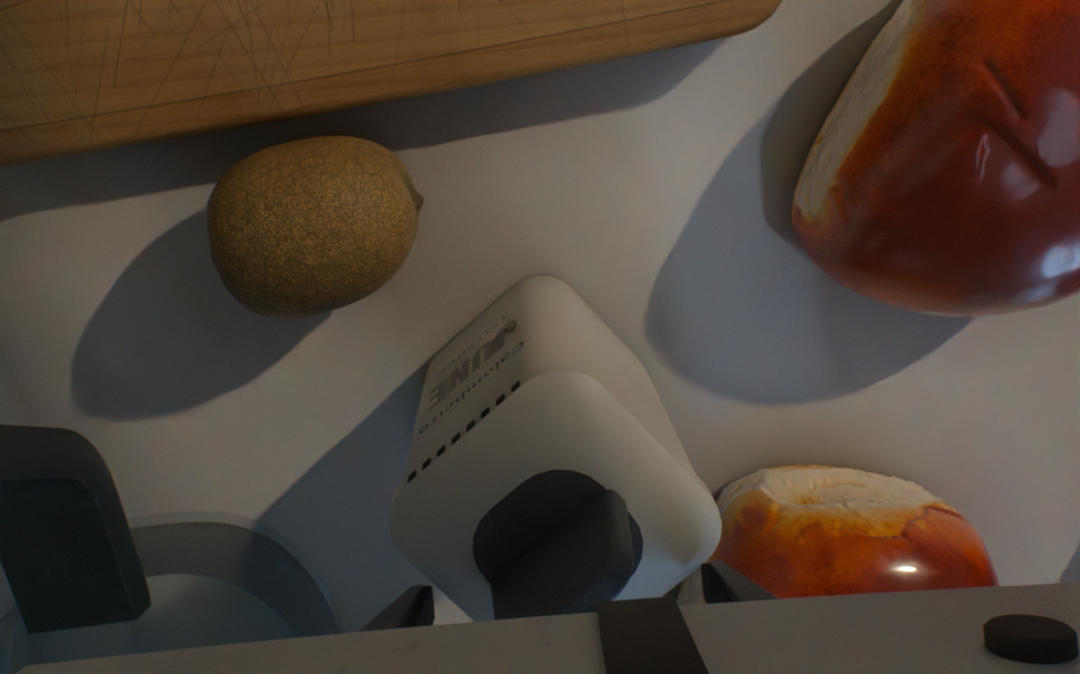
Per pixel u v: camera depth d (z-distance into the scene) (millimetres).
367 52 231
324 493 289
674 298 272
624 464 193
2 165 240
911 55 220
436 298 271
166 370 276
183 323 272
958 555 251
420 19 229
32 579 231
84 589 233
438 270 268
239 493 289
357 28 229
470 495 194
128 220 263
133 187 260
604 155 259
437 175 260
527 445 191
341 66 232
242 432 283
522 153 259
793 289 272
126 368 276
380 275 229
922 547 248
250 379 278
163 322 272
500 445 192
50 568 230
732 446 287
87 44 230
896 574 244
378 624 175
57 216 262
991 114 208
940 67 213
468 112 255
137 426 281
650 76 253
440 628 96
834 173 232
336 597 300
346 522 292
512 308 250
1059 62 203
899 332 277
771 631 87
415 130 257
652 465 196
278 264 218
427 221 264
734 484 285
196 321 272
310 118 255
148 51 230
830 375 280
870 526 252
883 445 287
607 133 258
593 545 179
